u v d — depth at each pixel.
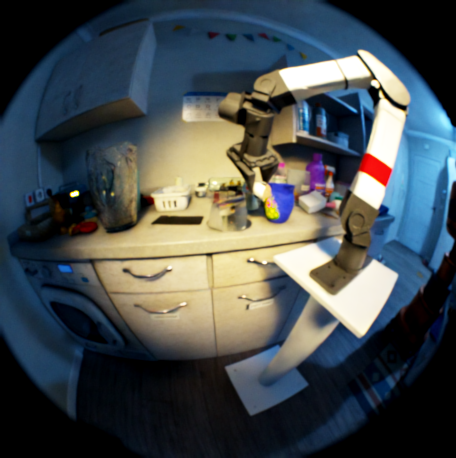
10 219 0.210
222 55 0.610
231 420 0.336
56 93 0.226
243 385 0.565
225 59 0.629
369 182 0.170
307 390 0.450
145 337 0.525
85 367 0.426
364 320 0.133
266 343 0.742
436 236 0.844
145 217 0.538
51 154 0.506
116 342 0.472
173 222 0.475
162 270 0.393
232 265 0.449
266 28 0.474
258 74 0.711
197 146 0.858
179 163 0.876
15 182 0.223
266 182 0.403
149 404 0.372
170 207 0.608
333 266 0.251
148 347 0.564
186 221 0.477
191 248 0.377
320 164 0.788
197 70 0.644
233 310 0.534
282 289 0.534
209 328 0.557
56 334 0.373
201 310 0.502
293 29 0.419
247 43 0.568
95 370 0.450
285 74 0.173
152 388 0.491
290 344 0.355
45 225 0.331
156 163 0.844
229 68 0.668
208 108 0.773
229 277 0.465
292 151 0.977
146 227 0.449
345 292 0.195
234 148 0.346
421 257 1.235
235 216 0.533
